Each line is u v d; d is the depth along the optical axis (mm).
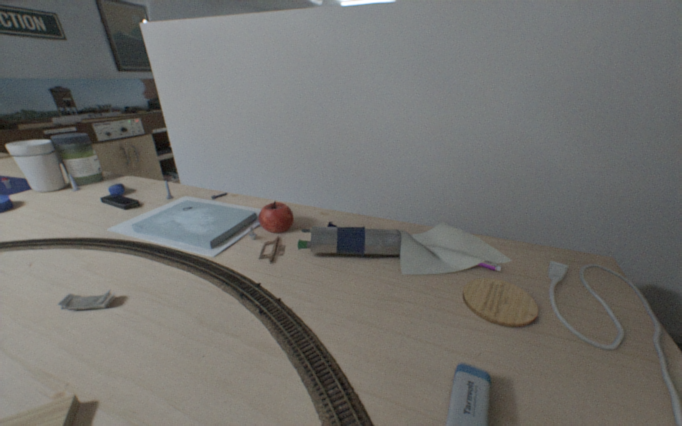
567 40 578
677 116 563
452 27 640
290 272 535
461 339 398
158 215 700
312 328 417
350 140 835
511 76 634
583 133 625
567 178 668
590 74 585
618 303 459
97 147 2262
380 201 874
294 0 3906
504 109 663
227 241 626
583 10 555
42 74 2396
